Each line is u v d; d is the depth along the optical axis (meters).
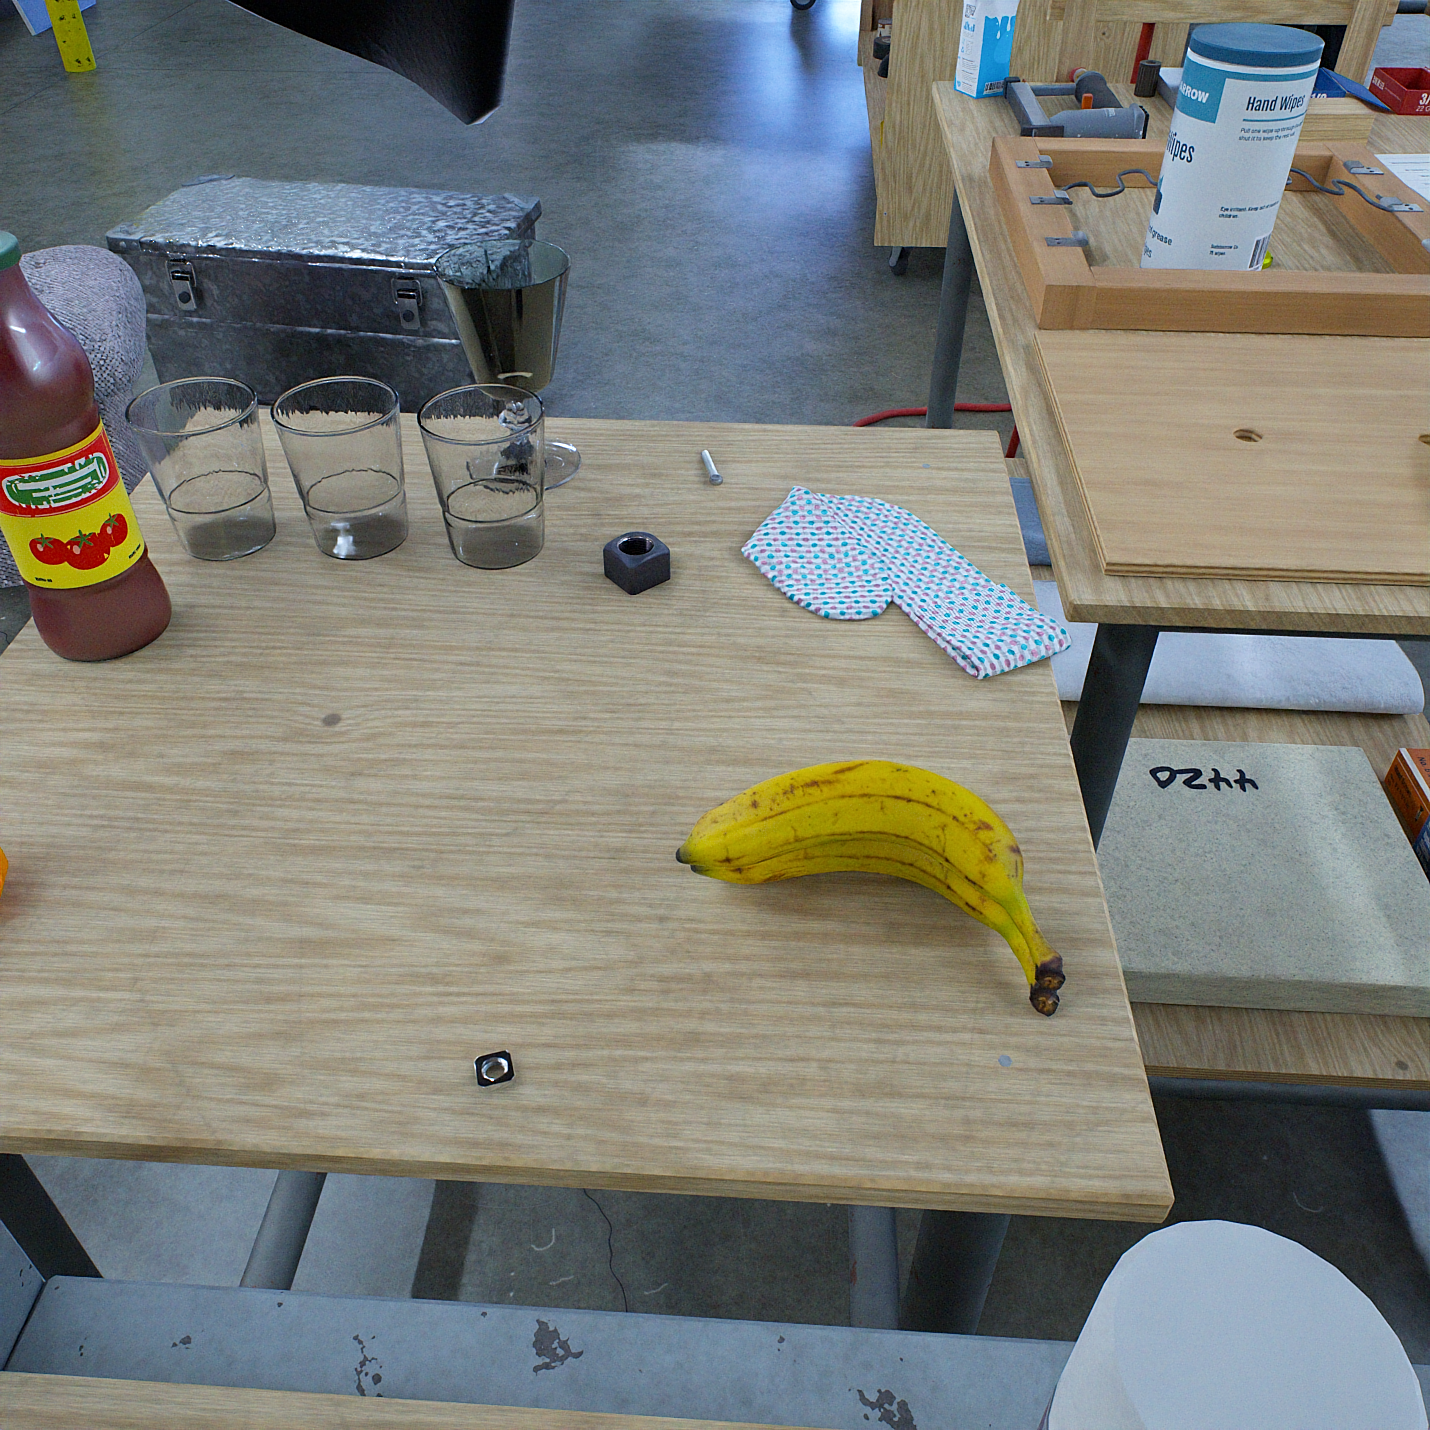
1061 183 1.416
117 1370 0.460
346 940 0.597
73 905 0.614
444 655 0.764
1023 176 1.323
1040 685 0.742
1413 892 1.293
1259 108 1.057
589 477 0.927
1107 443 0.940
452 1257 1.297
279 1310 0.476
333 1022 0.561
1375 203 1.223
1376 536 0.842
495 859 0.636
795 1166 0.508
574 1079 0.539
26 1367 0.461
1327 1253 1.299
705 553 0.850
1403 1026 1.228
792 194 3.789
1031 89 1.652
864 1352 0.464
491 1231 1.318
